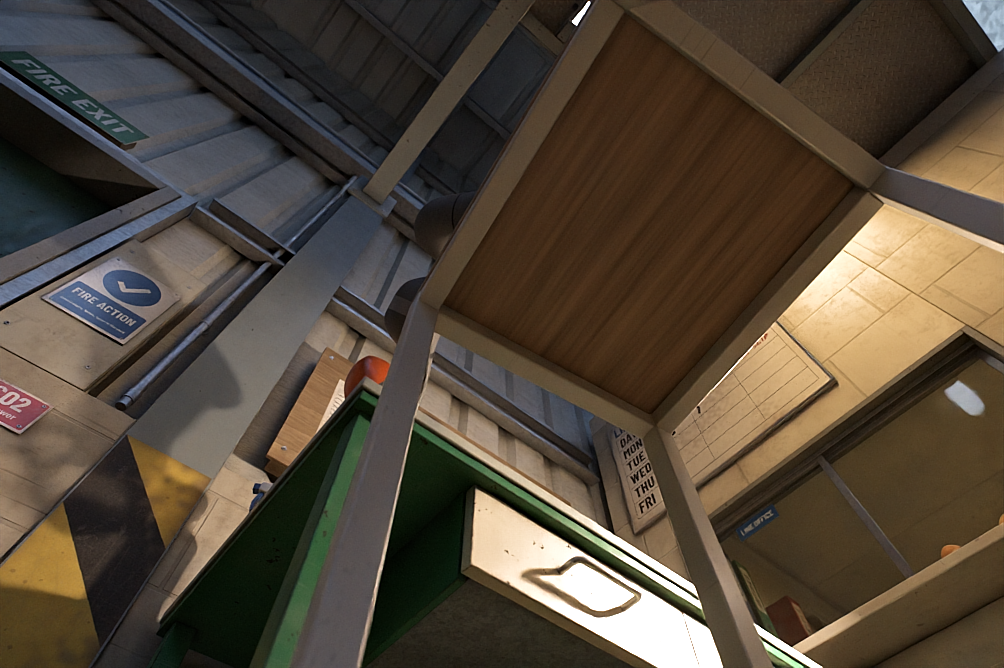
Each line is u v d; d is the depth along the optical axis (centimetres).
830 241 58.8
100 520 97.5
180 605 86.3
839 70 214.7
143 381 126.8
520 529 73.9
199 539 107.3
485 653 72.3
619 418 69.1
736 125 55.9
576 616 68.7
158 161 202.0
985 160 181.0
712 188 58.8
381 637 69.4
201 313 160.7
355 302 219.1
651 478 216.4
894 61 213.4
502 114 512.1
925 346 159.3
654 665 72.1
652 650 74.0
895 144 220.1
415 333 55.4
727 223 60.6
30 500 93.1
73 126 172.5
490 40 189.5
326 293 201.5
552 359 68.3
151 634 91.0
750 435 189.5
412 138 204.1
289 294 185.5
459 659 72.9
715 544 54.4
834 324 190.8
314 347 185.0
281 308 177.0
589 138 56.4
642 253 62.1
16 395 103.3
